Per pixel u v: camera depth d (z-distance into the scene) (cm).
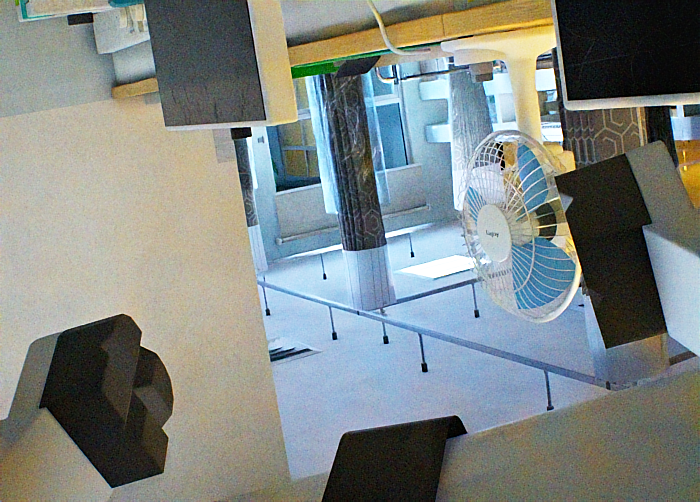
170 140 289.3
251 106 139.6
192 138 292.1
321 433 488.1
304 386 566.5
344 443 10.0
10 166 270.5
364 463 9.6
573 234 12.4
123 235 285.6
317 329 688.3
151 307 290.9
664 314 12.9
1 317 272.6
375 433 9.9
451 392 517.6
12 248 272.5
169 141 289.2
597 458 8.8
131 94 263.6
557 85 391.6
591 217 12.5
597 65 76.8
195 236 294.9
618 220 12.3
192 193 293.5
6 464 13.2
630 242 12.2
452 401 503.9
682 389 9.0
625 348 408.8
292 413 523.9
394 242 971.2
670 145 707.3
